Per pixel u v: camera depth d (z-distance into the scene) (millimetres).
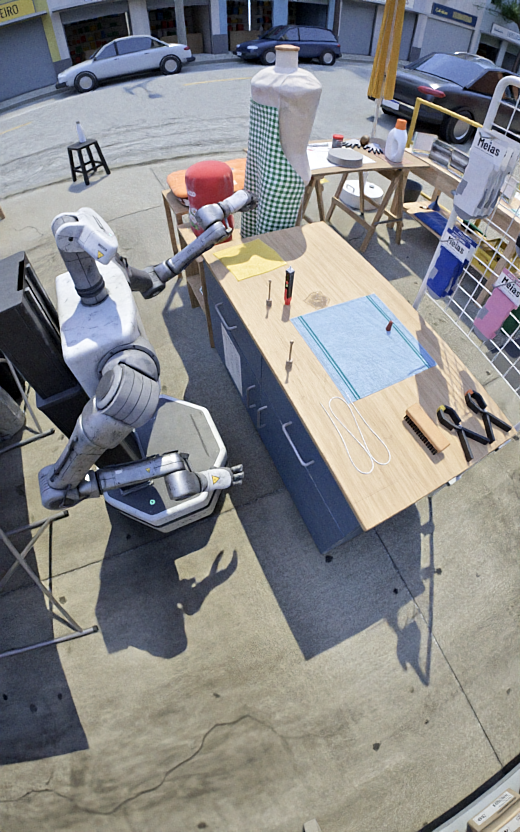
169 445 1395
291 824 801
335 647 1192
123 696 1076
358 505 802
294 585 1333
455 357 1044
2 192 3600
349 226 2733
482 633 1166
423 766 893
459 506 1484
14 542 1394
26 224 2981
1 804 749
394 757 928
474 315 2176
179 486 939
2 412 1535
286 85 973
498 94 554
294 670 1148
